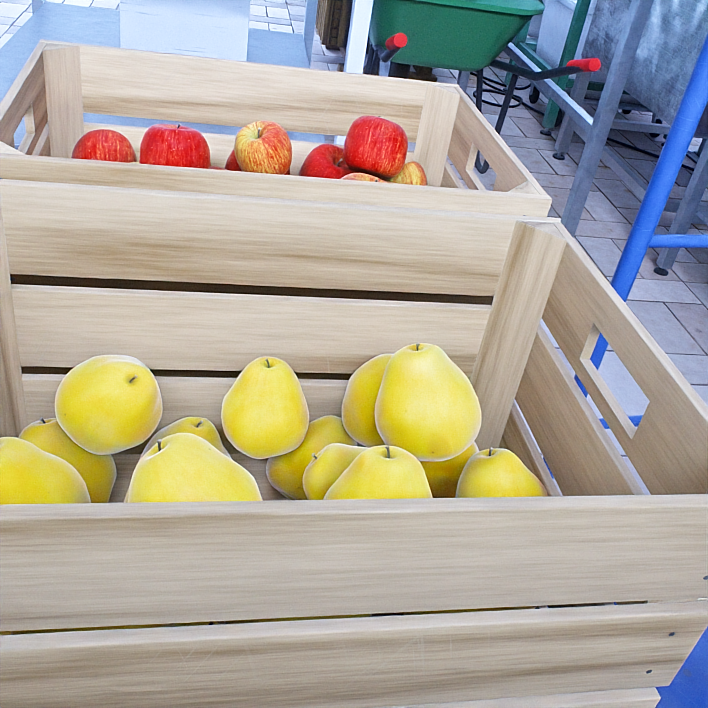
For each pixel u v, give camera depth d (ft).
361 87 3.173
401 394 1.897
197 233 2.068
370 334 2.354
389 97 3.216
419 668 1.479
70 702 1.360
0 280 2.033
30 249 2.017
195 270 2.131
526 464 2.352
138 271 2.105
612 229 8.299
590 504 1.290
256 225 2.083
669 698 3.711
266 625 1.358
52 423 2.154
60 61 2.872
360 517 1.204
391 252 2.200
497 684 1.560
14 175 2.060
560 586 1.399
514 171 2.588
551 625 1.468
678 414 1.631
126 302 2.154
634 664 1.603
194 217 2.040
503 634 1.459
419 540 1.260
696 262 7.937
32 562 1.144
